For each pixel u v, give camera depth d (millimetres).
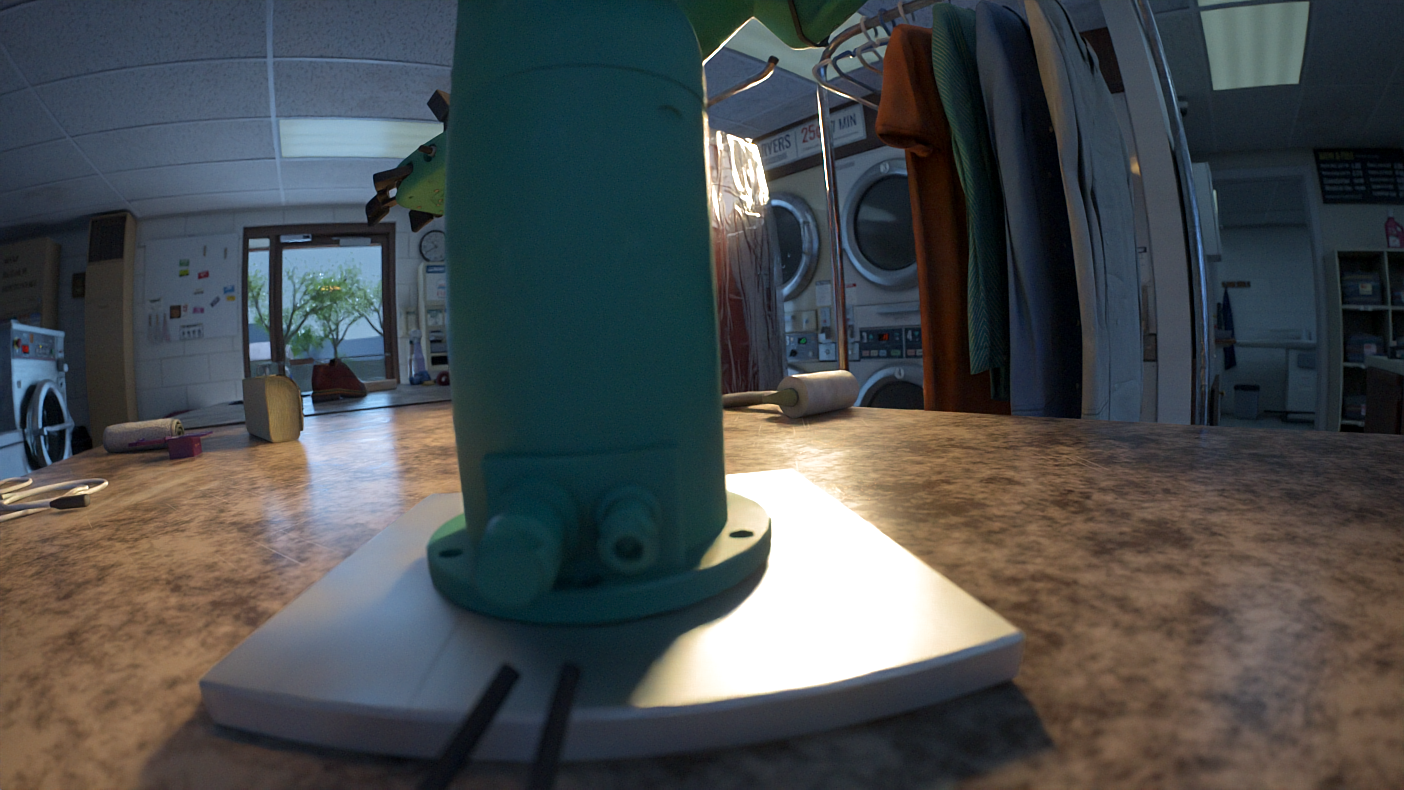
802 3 401
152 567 174
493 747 97
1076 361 762
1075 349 754
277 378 618
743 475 308
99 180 1711
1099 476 283
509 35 142
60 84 849
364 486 367
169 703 88
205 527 245
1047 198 664
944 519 247
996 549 203
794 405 629
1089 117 647
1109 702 97
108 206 2063
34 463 1111
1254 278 4455
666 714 102
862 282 2788
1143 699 93
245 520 266
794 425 582
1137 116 1402
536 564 107
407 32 1636
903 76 685
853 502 290
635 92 150
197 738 80
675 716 102
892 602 142
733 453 449
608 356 152
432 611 144
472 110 149
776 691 106
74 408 2149
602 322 151
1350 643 71
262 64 1501
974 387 822
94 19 709
